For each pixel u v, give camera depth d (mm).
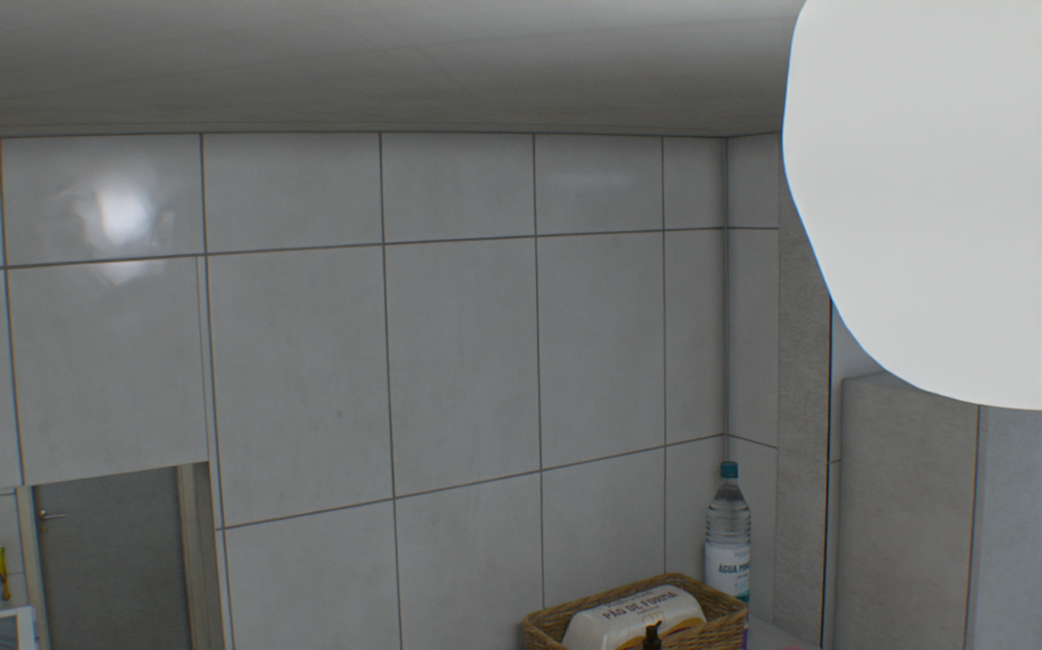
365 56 788
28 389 1319
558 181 1751
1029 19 233
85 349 1357
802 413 1806
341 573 1593
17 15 539
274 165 1483
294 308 1519
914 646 1626
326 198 1531
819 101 290
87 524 4956
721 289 1974
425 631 1683
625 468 1882
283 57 770
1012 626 1578
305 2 569
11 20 550
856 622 1747
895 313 287
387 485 1624
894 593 1663
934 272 267
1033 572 1599
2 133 1218
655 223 1873
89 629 4992
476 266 1679
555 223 1755
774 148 1820
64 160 1321
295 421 1533
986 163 243
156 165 1390
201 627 5203
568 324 1787
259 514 1513
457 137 1641
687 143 1899
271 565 1529
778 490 1877
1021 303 253
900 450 1637
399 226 1599
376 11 608
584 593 1855
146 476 5105
